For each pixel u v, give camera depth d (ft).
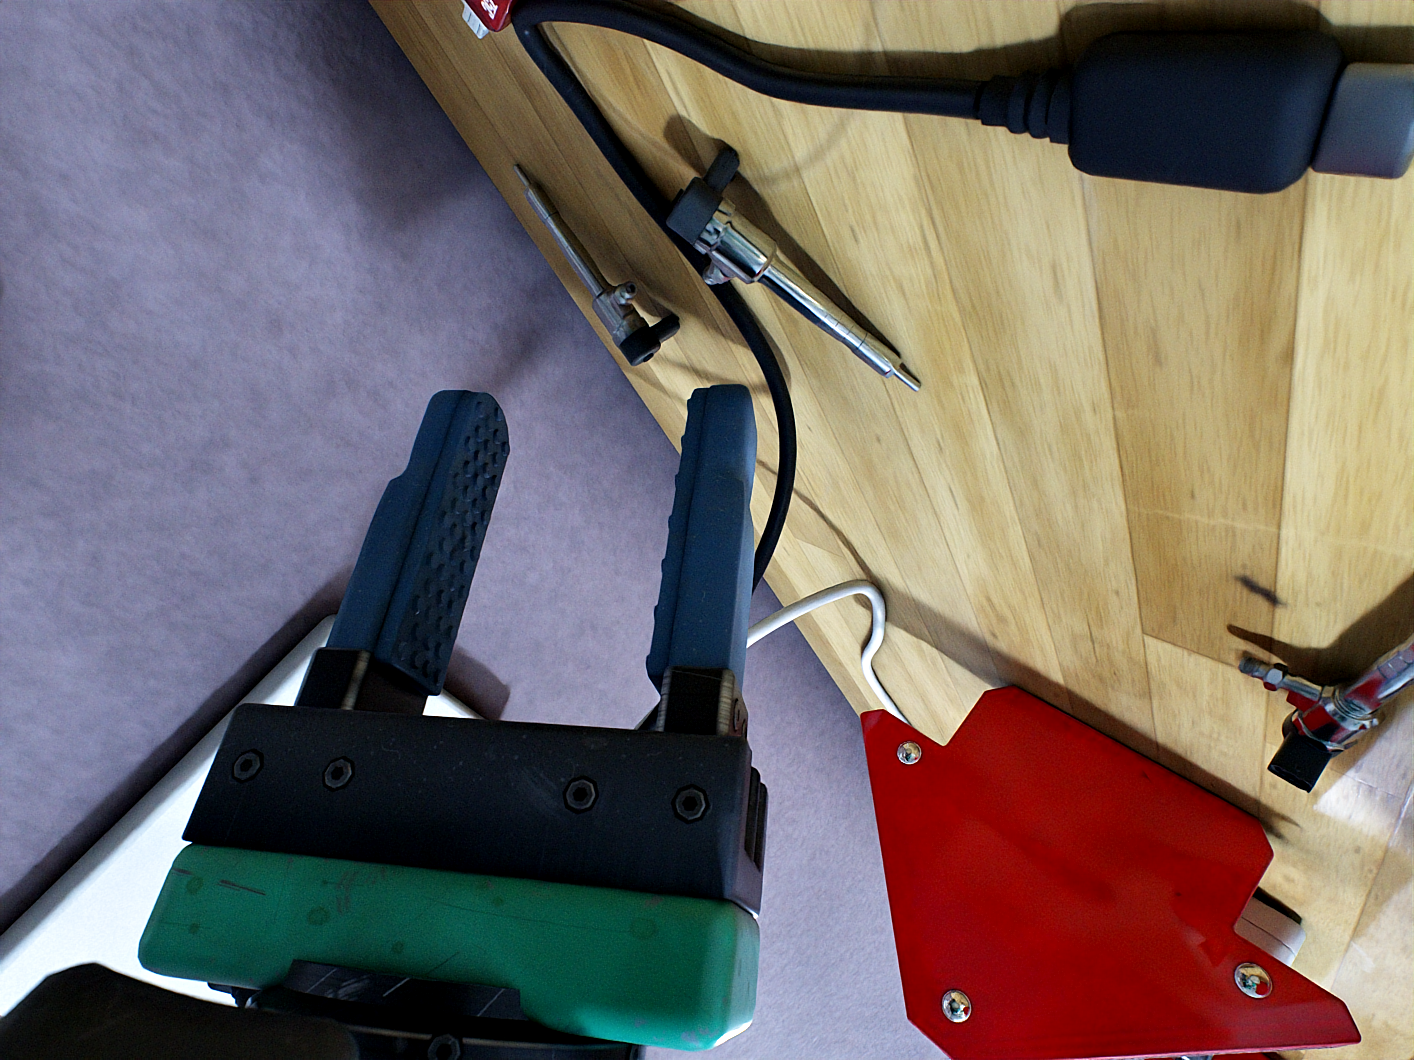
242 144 0.533
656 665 0.371
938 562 0.580
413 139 0.598
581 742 0.330
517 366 0.712
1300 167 0.206
